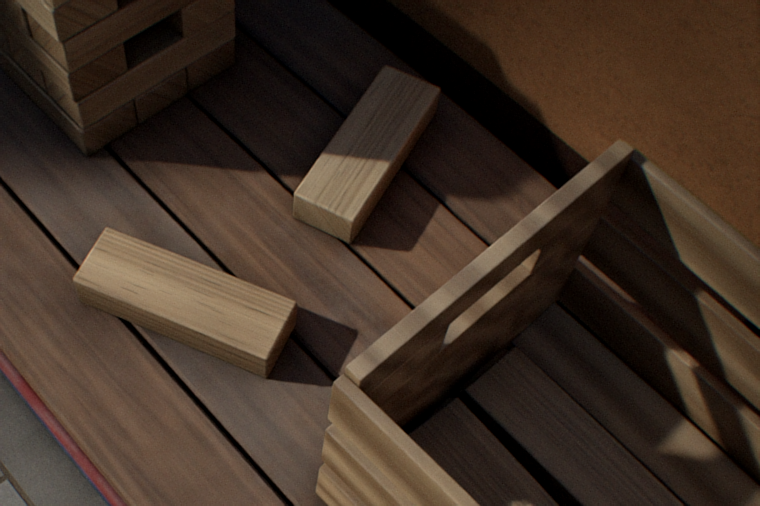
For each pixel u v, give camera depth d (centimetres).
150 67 89.2
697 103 74.6
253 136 94.0
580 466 74.1
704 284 87.0
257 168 92.4
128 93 90.0
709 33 69.2
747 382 71.4
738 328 69.0
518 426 75.6
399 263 87.7
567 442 75.0
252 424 81.4
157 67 89.9
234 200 90.8
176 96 95.1
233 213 90.2
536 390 76.8
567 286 82.3
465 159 92.6
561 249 71.5
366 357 59.1
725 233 63.8
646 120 80.4
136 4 81.5
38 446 132.9
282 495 80.2
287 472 79.7
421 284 86.8
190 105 95.8
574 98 86.0
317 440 80.8
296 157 92.9
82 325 85.6
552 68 85.8
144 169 92.5
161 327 83.4
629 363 82.2
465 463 74.4
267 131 94.2
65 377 83.5
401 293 86.8
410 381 67.5
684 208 65.4
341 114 95.8
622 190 69.3
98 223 90.0
